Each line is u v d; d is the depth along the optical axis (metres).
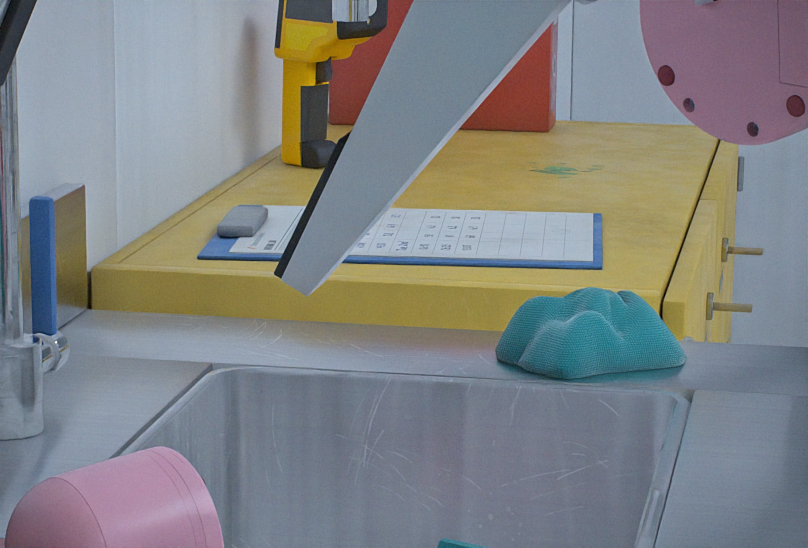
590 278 1.861
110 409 1.544
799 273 3.384
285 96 2.363
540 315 1.669
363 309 1.850
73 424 1.508
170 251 1.949
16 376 1.463
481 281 1.850
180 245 1.974
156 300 1.880
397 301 1.844
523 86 2.596
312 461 1.659
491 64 0.414
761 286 3.398
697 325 1.986
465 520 1.648
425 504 1.651
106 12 1.907
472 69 0.416
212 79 2.242
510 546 1.646
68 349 1.554
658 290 1.825
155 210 2.074
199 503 1.123
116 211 1.961
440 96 0.420
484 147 2.499
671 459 1.448
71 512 1.097
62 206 1.754
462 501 1.645
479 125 2.615
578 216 2.089
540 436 1.624
